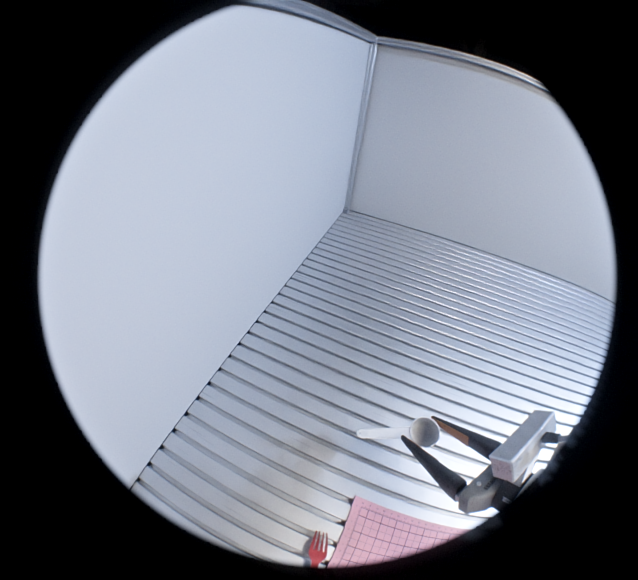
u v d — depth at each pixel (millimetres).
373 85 770
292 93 431
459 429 331
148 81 200
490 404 518
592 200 688
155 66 198
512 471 180
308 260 815
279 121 429
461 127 749
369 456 431
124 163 215
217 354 502
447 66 659
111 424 284
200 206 332
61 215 174
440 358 596
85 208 194
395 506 373
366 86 767
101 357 253
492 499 218
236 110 326
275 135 434
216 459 409
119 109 187
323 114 579
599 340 683
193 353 423
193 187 309
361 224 1015
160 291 314
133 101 196
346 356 578
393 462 426
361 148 916
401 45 654
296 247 713
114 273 244
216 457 412
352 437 453
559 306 777
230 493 374
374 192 1003
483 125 719
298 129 499
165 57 202
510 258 942
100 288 233
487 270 878
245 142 369
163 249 297
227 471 389
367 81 757
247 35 282
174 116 245
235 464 399
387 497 383
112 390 278
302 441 440
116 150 202
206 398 475
